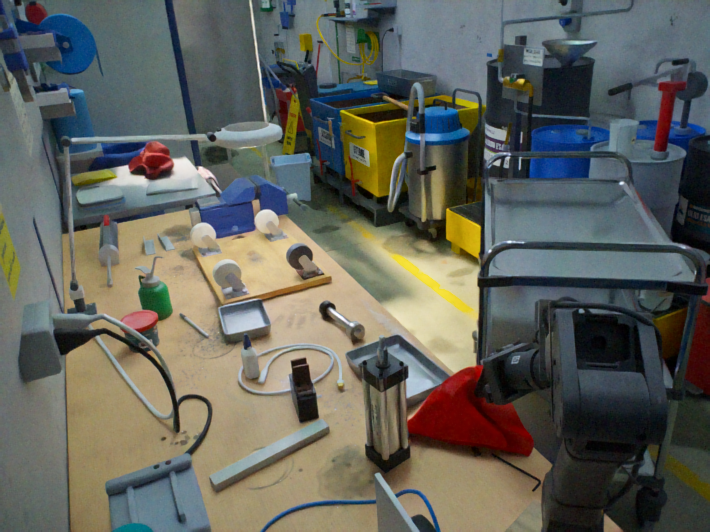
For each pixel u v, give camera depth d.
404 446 0.986
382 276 3.568
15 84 1.313
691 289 1.461
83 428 1.118
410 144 3.839
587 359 0.579
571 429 0.520
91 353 1.352
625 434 0.512
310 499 0.934
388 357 0.944
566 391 0.520
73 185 2.510
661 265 1.573
